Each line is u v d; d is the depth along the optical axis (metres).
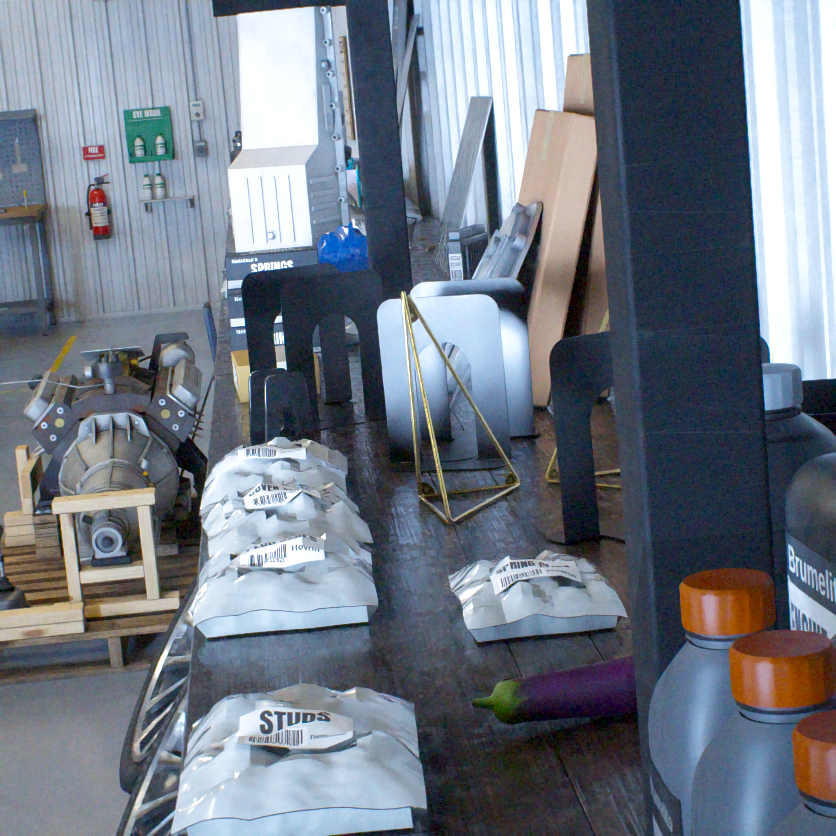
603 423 2.721
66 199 15.917
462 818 1.373
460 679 1.675
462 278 4.135
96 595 6.966
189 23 15.780
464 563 2.049
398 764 1.380
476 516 2.250
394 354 2.543
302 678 1.715
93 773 5.580
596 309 2.872
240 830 1.350
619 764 1.449
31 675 6.487
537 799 1.395
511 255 2.876
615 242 1.042
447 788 1.431
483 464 2.517
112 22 15.742
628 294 1.024
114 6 15.718
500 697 1.523
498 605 1.786
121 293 16.060
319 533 2.027
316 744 1.393
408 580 2.002
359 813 1.347
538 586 1.792
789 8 2.113
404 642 1.793
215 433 2.902
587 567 1.860
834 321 1.994
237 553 1.972
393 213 3.398
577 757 1.470
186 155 15.940
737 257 1.024
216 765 1.387
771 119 2.212
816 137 2.051
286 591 1.858
